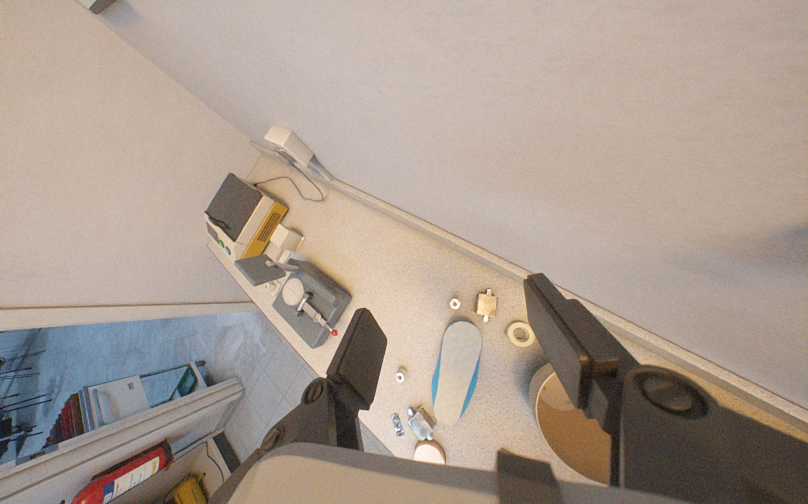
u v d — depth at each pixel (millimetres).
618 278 231
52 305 590
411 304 525
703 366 281
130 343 2491
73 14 409
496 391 421
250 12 168
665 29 66
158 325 2344
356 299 581
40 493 778
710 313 188
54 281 573
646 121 92
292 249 682
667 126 89
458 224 385
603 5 69
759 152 78
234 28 201
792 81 59
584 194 153
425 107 166
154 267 777
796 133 68
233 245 642
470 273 493
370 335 99
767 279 123
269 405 1561
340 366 76
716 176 94
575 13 75
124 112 538
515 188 196
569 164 138
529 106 118
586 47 82
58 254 557
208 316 2048
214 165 785
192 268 902
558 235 225
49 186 492
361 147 310
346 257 623
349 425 75
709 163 91
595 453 302
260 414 1571
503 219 267
